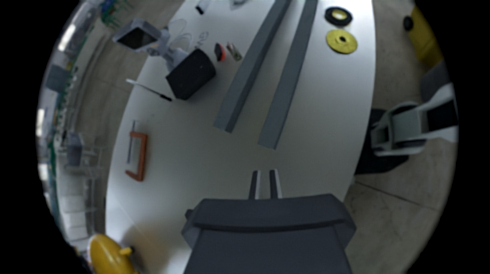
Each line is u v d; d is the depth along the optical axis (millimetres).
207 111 418
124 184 509
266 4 428
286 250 55
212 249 59
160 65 542
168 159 438
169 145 446
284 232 66
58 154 1457
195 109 434
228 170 369
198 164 400
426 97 672
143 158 472
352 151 286
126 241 473
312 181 304
